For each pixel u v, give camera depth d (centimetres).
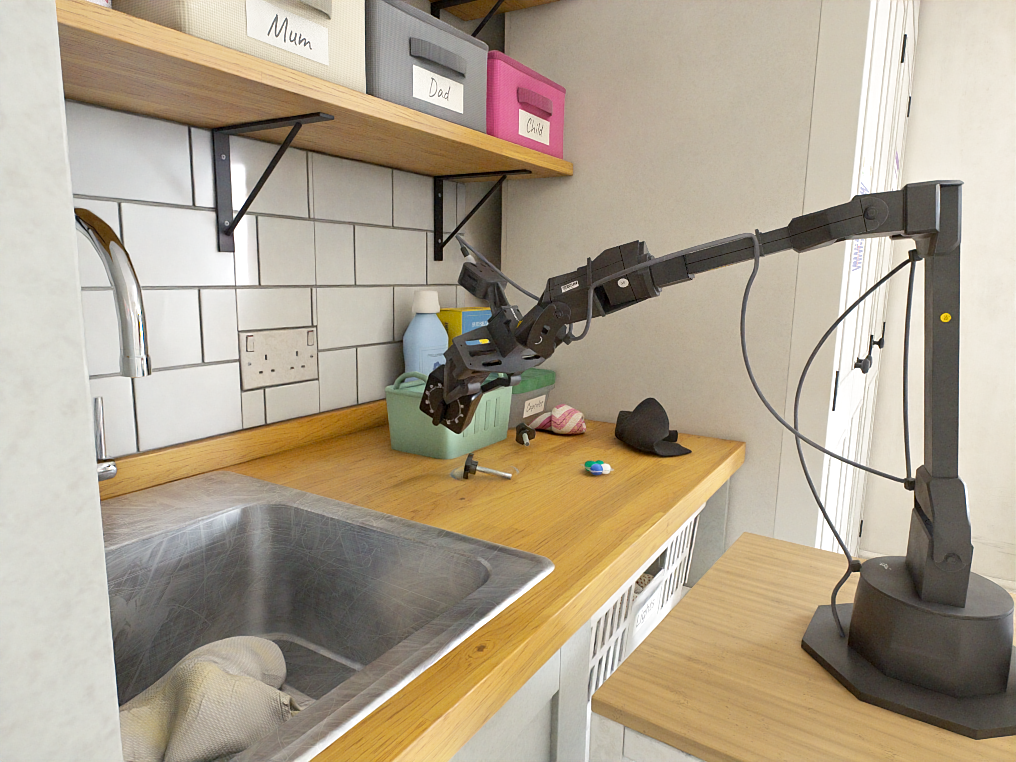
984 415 239.2
